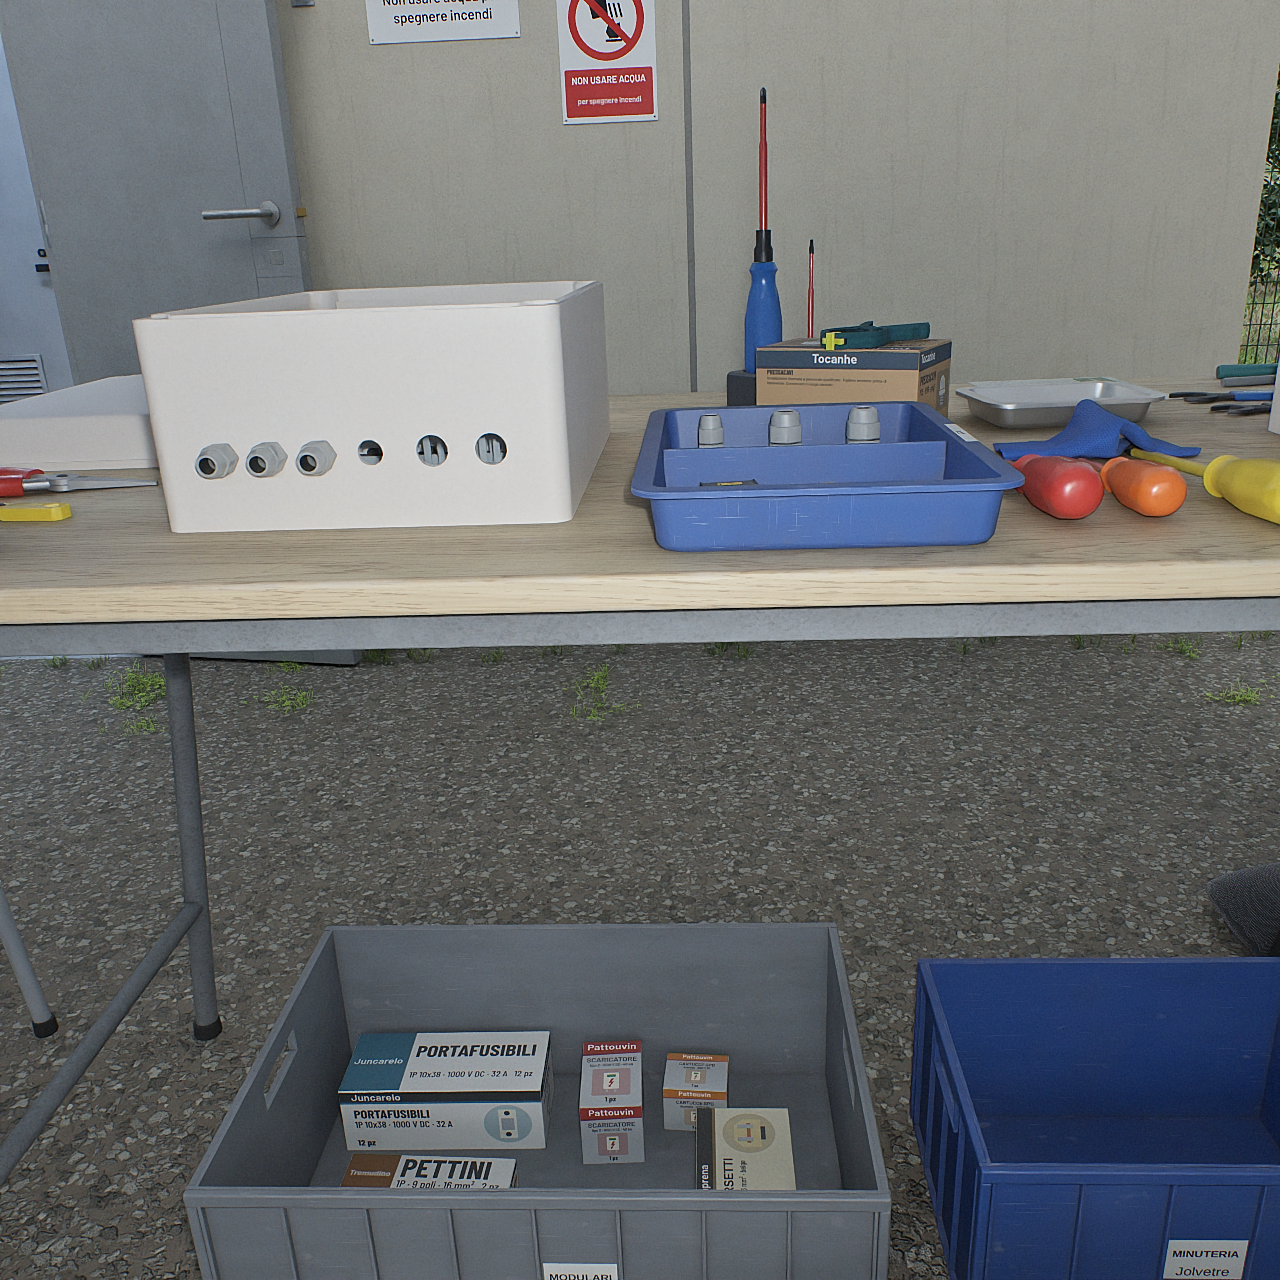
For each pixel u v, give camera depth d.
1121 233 2.499
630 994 1.335
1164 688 2.460
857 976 1.553
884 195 2.494
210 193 2.428
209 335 0.697
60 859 1.939
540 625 0.653
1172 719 2.307
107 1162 1.285
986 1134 1.262
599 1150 1.237
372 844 1.947
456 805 2.071
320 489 0.728
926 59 2.398
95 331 2.601
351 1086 1.253
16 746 2.398
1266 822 1.904
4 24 2.452
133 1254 1.165
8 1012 1.549
